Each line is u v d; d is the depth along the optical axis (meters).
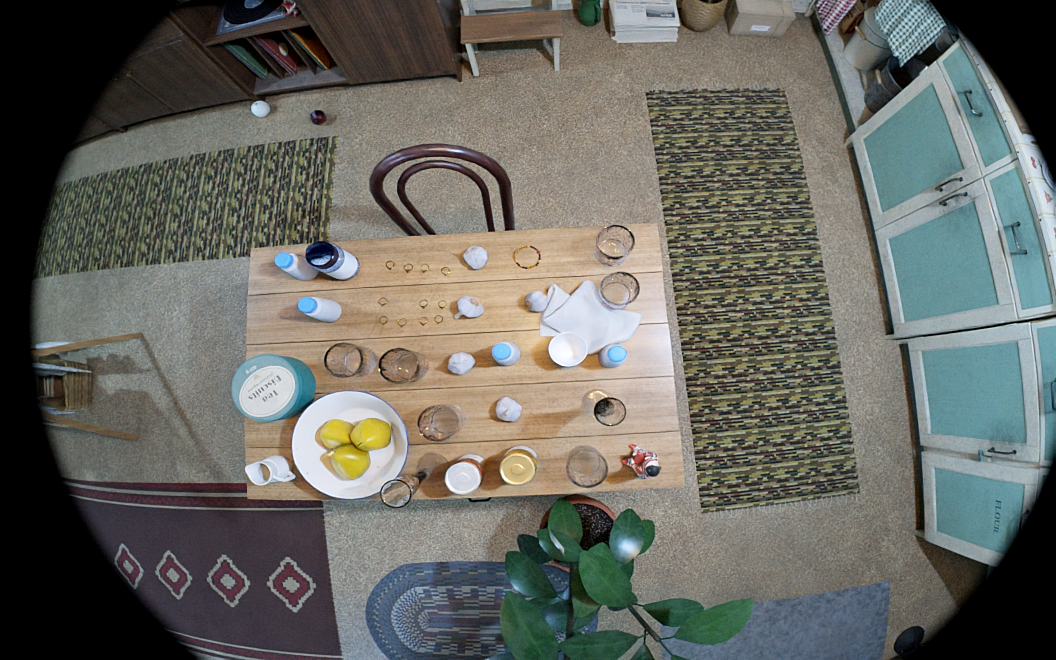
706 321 1.796
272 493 0.992
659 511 1.685
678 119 1.941
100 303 1.846
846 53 1.868
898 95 1.504
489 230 1.348
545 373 1.031
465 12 1.753
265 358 0.966
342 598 1.639
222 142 1.964
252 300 1.067
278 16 1.526
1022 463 1.148
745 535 1.665
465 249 1.080
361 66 1.791
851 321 1.793
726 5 1.997
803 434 1.719
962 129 1.240
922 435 1.611
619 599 0.873
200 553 1.661
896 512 1.665
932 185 1.428
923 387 1.607
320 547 1.669
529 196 1.894
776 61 1.997
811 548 1.650
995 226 1.180
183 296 1.844
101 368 1.796
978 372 1.347
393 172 1.920
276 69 1.837
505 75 1.993
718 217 1.866
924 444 1.599
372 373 1.035
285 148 1.945
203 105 1.897
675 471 0.992
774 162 1.905
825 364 1.762
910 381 1.739
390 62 1.786
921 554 1.632
